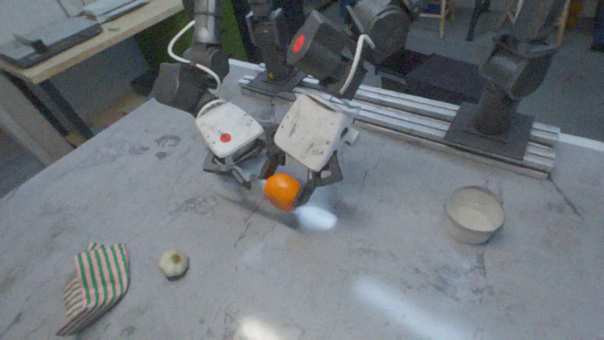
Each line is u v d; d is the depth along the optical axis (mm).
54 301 535
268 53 798
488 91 561
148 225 624
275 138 493
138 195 688
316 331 443
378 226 548
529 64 474
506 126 580
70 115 1418
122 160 784
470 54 2370
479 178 590
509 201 546
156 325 481
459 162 625
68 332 459
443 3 2448
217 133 545
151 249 582
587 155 592
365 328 437
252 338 449
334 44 400
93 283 510
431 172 617
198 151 767
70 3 1751
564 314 415
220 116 564
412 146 675
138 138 843
